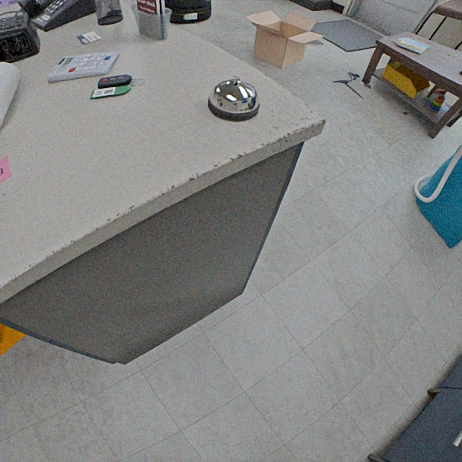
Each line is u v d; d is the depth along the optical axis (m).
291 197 1.533
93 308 0.557
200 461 0.987
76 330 0.595
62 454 0.968
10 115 0.475
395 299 1.281
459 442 0.679
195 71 0.511
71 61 0.528
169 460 0.987
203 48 0.562
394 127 1.880
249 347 1.202
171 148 0.412
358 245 1.412
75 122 0.446
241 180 0.487
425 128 1.924
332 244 1.413
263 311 1.270
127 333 0.818
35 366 1.140
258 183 0.531
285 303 1.285
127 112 0.452
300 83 2.048
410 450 0.801
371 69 1.998
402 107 2.035
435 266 1.357
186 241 0.557
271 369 1.160
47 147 0.422
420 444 0.795
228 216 0.573
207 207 0.497
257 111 0.440
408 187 1.603
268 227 0.768
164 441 1.026
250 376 1.149
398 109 2.011
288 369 1.158
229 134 0.426
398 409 1.039
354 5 2.927
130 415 1.071
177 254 0.581
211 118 0.443
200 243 0.601
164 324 0.967
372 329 1.220
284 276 1.340
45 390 1.095
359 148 1.730
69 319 0.534
